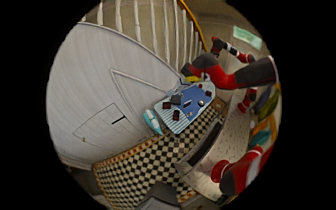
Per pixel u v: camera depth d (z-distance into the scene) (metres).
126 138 0.792
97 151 0.527
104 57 0.218
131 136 0.836
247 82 0.096
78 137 0.244
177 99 0.651
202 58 0.193
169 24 0.762
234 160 0.203
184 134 1.257
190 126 1.365
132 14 0.332
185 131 1.300
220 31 0.630
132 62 0.350
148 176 0.700
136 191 0.411
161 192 0.313
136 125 0.752
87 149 0.372
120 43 0.226
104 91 0.332
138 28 0.215
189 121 0.532
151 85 0.543
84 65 0.149
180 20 0.735
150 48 1.007
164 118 0.570
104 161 0.735
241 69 0.107
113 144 0.687
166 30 0.303
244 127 0.365
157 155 1.002
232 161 0.207
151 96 0.632
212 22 0.561
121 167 0.753
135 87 0.476
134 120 0.681
